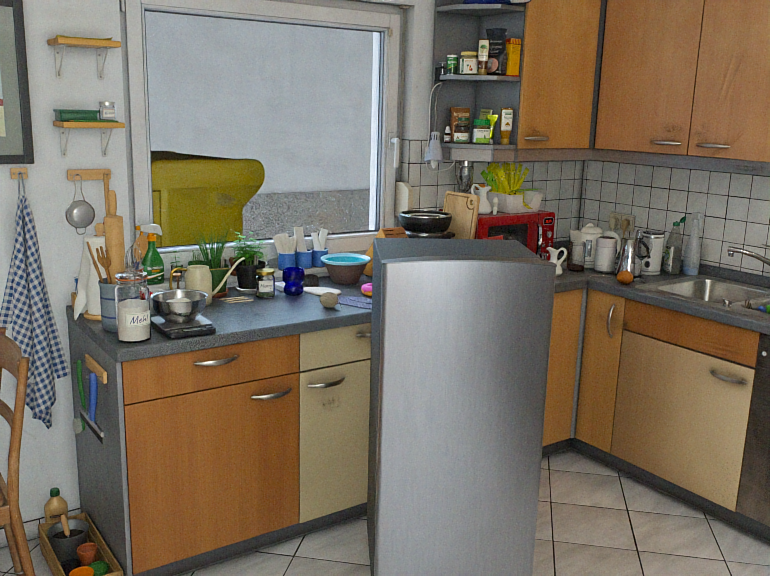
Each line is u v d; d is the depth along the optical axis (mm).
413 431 2302
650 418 3287
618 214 4003
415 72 3435
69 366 2828
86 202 2704
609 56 3569
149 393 2408
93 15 2639
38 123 2609
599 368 3484
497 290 2215
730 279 3519
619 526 3078
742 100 3075
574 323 3496
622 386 3389
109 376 2405
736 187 3474
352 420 2884
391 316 2229
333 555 2825
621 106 3545
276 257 3281
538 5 3338
